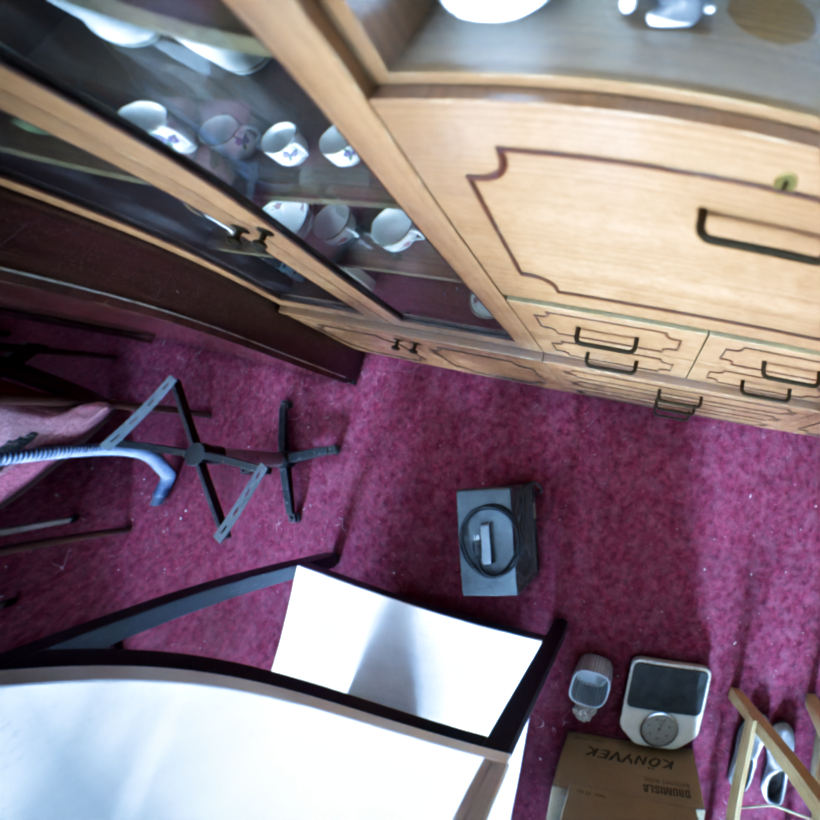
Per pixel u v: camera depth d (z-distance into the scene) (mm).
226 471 1441
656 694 1239
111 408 1182
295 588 1134
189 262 805
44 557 1364
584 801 913
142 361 1551
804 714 1264
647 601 1368
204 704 585
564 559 1399
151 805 561
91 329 1351
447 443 1488
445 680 1085
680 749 1226
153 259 743
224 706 584
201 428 1482
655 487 1460
